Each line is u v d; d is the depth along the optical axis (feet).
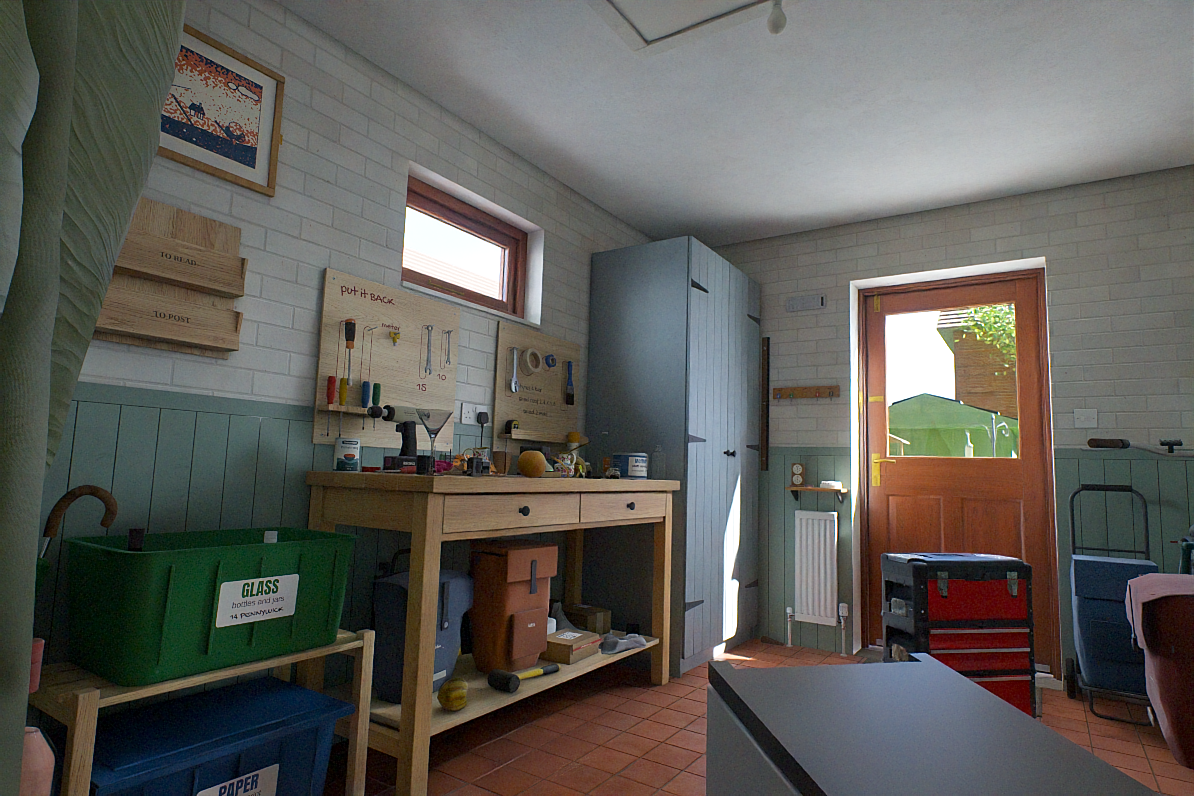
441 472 7.246
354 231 7.692
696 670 10.433
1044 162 9.909
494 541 8.300
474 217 9.829
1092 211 10.432
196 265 5.994
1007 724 1.975
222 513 6.347
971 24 6.986
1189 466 9.469
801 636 12.164
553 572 8.222
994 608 8.238
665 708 8.696
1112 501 9.903
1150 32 7.019
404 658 6.008
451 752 7.140
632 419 10.952
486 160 9.601
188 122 6.176
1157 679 4.757
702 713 8.556
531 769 6.797
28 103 0.786
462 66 8.008
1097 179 10.399
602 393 11.337
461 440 8.995
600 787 6.458
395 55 7.836
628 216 12.521
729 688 2.109
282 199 6.965
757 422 12.917
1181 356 9.651
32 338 0.875
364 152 7.844
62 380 1.008
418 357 8.367
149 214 5.876
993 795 1.616
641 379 10.940
